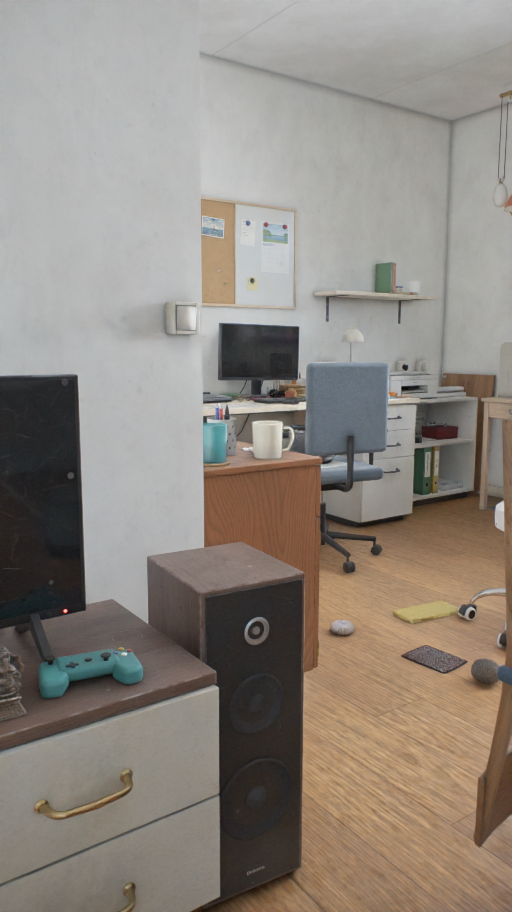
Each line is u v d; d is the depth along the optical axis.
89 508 1.536
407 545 3.775
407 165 4.868
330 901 1.350
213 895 1.192
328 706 2.083
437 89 4.431
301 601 1.334
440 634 2.606
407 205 4.913
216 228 4.066
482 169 4.889
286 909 1.331
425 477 4.714
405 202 4.899
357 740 1.903
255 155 4.170
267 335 4.183
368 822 1.575
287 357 4.276
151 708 1.080
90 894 1.057
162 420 1.611
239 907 1.335
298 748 1.376
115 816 1.065
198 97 1.565
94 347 1.499
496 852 1.482
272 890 1.377
